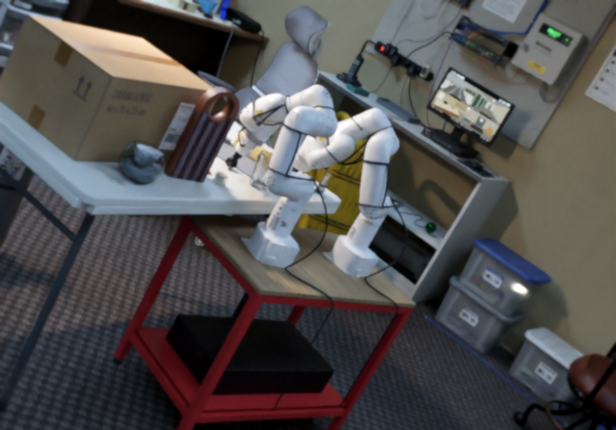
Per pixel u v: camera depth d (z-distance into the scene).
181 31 5.612
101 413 2.661
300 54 4.244
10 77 2.393
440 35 5.063
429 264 4.729
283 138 2.569
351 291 2.819
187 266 3.876
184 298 3.591
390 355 4.071
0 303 2.925
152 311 3.368
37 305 3.021
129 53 2.503
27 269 3.202
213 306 3.651
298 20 4.260
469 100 4.808
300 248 2.946
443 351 4.428
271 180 2.587
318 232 3.183
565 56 4.647
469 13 5.025
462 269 5.058
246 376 2.803
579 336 4.708
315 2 5.587
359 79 5.417
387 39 5.297
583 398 3.539
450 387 4.074
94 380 2.793
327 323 4.051
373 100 5.112
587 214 4.690
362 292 2.858
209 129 2.516
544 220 4.811
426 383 3.986
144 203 2.303
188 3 5.143
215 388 2.745
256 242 2.696
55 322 2.981
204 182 2.627
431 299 5.049
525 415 4.029
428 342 4.439
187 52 5.766
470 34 5.021
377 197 2.815
